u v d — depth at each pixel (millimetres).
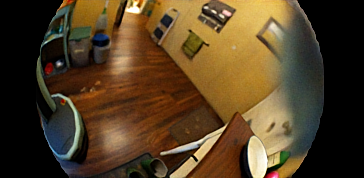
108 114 764
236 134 243
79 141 348
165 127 991
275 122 480
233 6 1009
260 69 1011
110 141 626
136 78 1220
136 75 1252
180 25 1708
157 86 1318
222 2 1076
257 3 758
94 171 364
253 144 228
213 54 1423
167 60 1875
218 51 1359
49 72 431
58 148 155
